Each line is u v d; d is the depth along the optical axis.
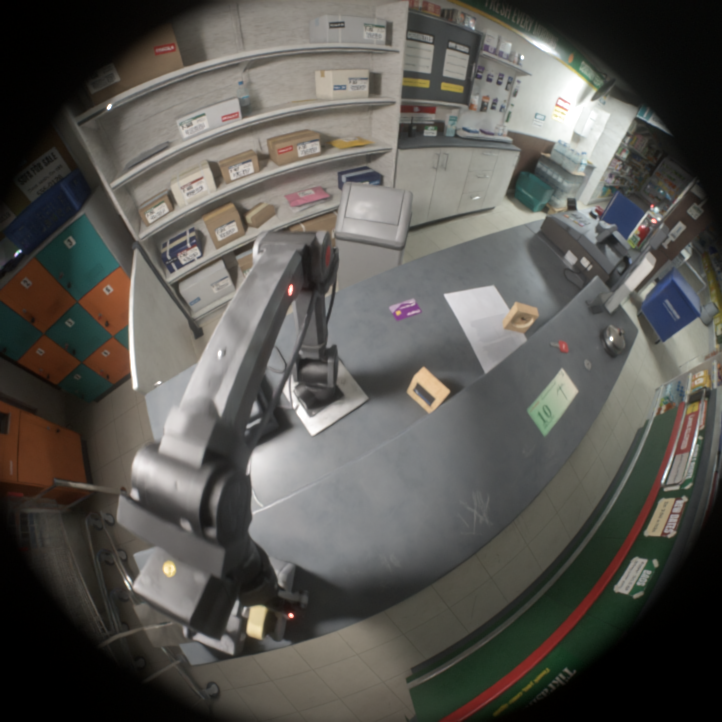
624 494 0.942
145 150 0.739
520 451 0.378
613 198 1.058
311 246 0.274
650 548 0.477
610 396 1.528
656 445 0.959
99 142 0.543
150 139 0.752
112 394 1.527
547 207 2.805
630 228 1.079
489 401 0.419
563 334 0.482
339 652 0.847
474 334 0.753
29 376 1.055
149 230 1.012
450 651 0.784
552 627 0.538
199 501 0.114
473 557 1.126
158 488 0.114
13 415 0.655
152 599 0.080
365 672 0.767
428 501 0.351
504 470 0.365
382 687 0.701
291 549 0.317
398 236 1.216
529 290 0.845
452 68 0.973
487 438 0.391
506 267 0.892
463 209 2.237
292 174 1.483
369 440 0.622
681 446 0.662
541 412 0.406
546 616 0.626
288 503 0.349
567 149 1.876
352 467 0.376
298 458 0.601
